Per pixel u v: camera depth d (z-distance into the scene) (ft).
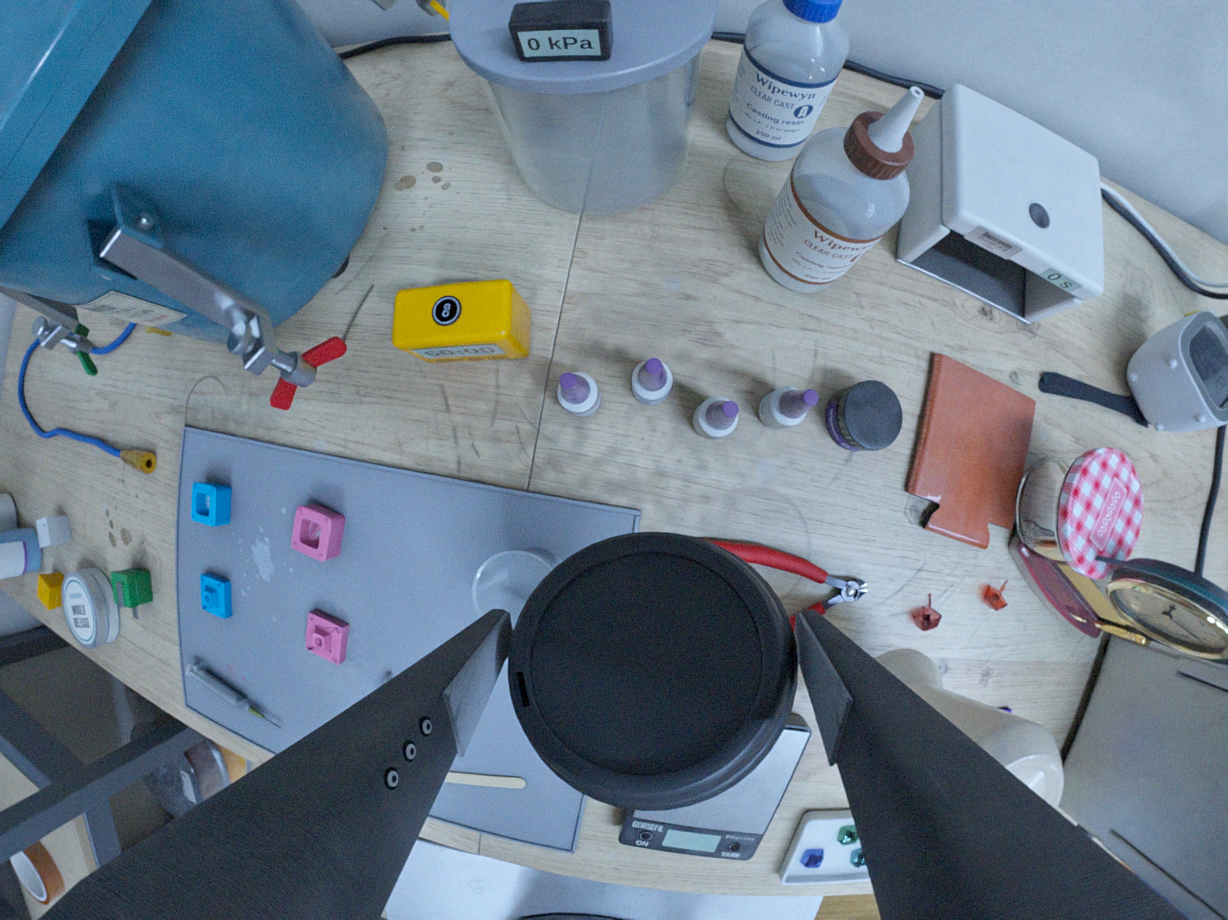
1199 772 0.507
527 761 1.032
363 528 1.061
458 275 1.044
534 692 0.315
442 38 1.031
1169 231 0.846
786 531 0.986
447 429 1.047
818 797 0.977
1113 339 0.886
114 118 0.355
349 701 1.072
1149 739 0.645
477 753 1.043
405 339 0.859
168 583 1.139
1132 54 0.536
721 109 0.986
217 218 0.613
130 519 1.156
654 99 1.000
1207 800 0.471
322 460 1.070
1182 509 0.859
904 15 0.731
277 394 0.795
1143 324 0.870
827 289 0.972
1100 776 0.737
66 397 1.198
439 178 1.048
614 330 1.014
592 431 1.020
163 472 1.136
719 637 0.317
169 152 0.455
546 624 0.342
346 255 0.976
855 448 0.912
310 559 1.076
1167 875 0.483
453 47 1.047
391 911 1.263
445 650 0.306
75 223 0.410
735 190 0.987
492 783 1.034
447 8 0.982
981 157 0.670
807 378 0.980
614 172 1.011
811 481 0.981
